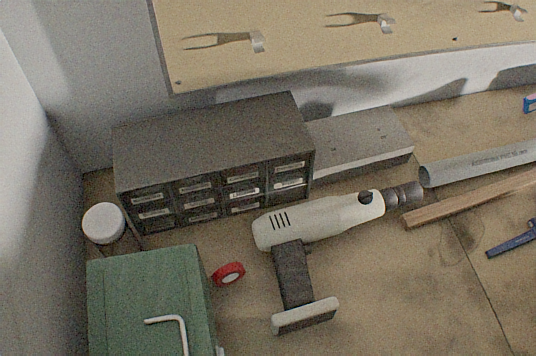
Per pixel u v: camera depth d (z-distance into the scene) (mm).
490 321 685
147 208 744
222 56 664
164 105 782
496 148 843
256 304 712
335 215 732
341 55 730
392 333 681
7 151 520
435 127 935
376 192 766
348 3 637
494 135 925
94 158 846
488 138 919
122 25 615
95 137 797
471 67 921
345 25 674
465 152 896
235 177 705
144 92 741
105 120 769
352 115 872
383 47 737
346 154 815
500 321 684
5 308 420
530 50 918
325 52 714
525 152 835
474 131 930
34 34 576
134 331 548
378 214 764
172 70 660
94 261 605
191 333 547
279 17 629
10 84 564
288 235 718
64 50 618
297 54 702
